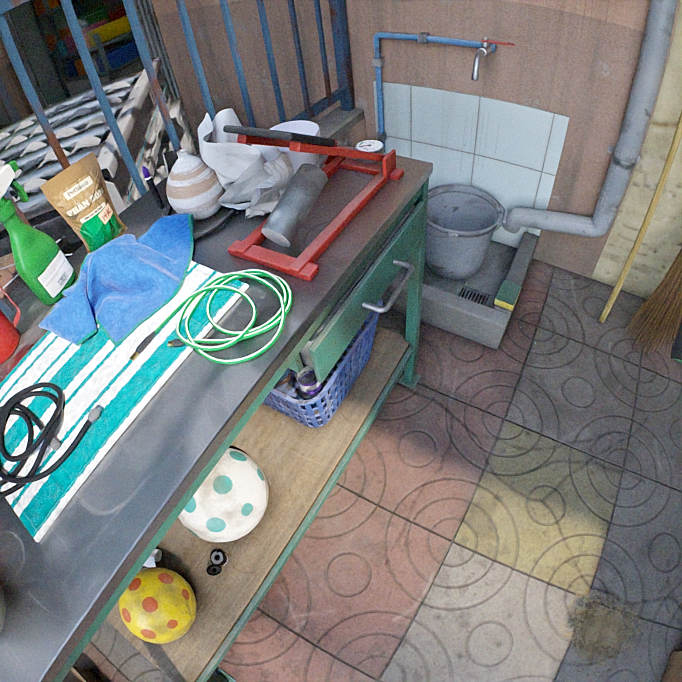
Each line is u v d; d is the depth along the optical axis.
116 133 0.736
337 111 1.460
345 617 0.890
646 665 0.682
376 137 1.525
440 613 0.873
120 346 0.503
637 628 0.751
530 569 0.907
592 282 1.472
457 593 0.898
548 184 1.293
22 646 0.276
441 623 0.857
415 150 1.482
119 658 0.824
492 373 1.276
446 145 1.398
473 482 1.072
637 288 1.384
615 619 0.782
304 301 0.525
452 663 0.792
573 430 1.124
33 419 0.434
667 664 0.661
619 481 1.006
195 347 0.471
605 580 0.851
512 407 1.196
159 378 0.466
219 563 0.784
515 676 0.748
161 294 0.544
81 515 0.371
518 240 1.537
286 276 0.557
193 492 0.430
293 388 1.058
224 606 0.745
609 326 1.337
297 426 0.995
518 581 0.894
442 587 0.912
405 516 1.036
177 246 0.616
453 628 0.846
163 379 0.464
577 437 1.108
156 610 0.617
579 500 0.996
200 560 0.808
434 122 1.351
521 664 0.764
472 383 1.262
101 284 0.546
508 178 1.364
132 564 0.355
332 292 0.544
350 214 0.608
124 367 0.481
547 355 1.294
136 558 0.358
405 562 0.962
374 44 1.204
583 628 0.788
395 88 1.321
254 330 0.496
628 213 1.204
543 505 1.004
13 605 0.304
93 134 1.027
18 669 0.259
